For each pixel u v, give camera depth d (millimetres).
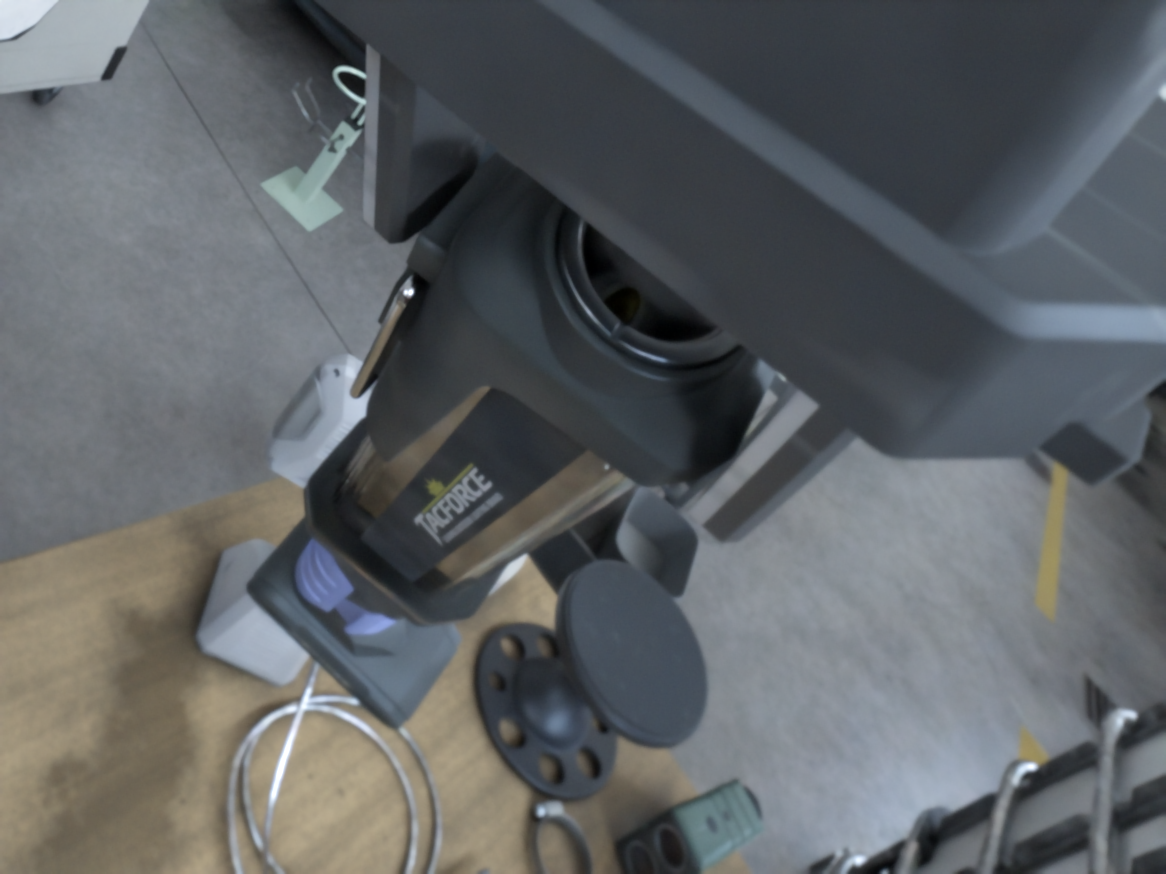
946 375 71
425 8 106
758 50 78
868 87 71
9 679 505
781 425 104
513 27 96
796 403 100
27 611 548
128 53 2788
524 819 595
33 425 1576
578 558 1886
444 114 149
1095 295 66
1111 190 76
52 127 2307
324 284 2397
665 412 127
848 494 2864
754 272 83
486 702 658
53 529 1425
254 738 550
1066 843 1136
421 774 588
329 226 2627
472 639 714
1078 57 57
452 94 108
